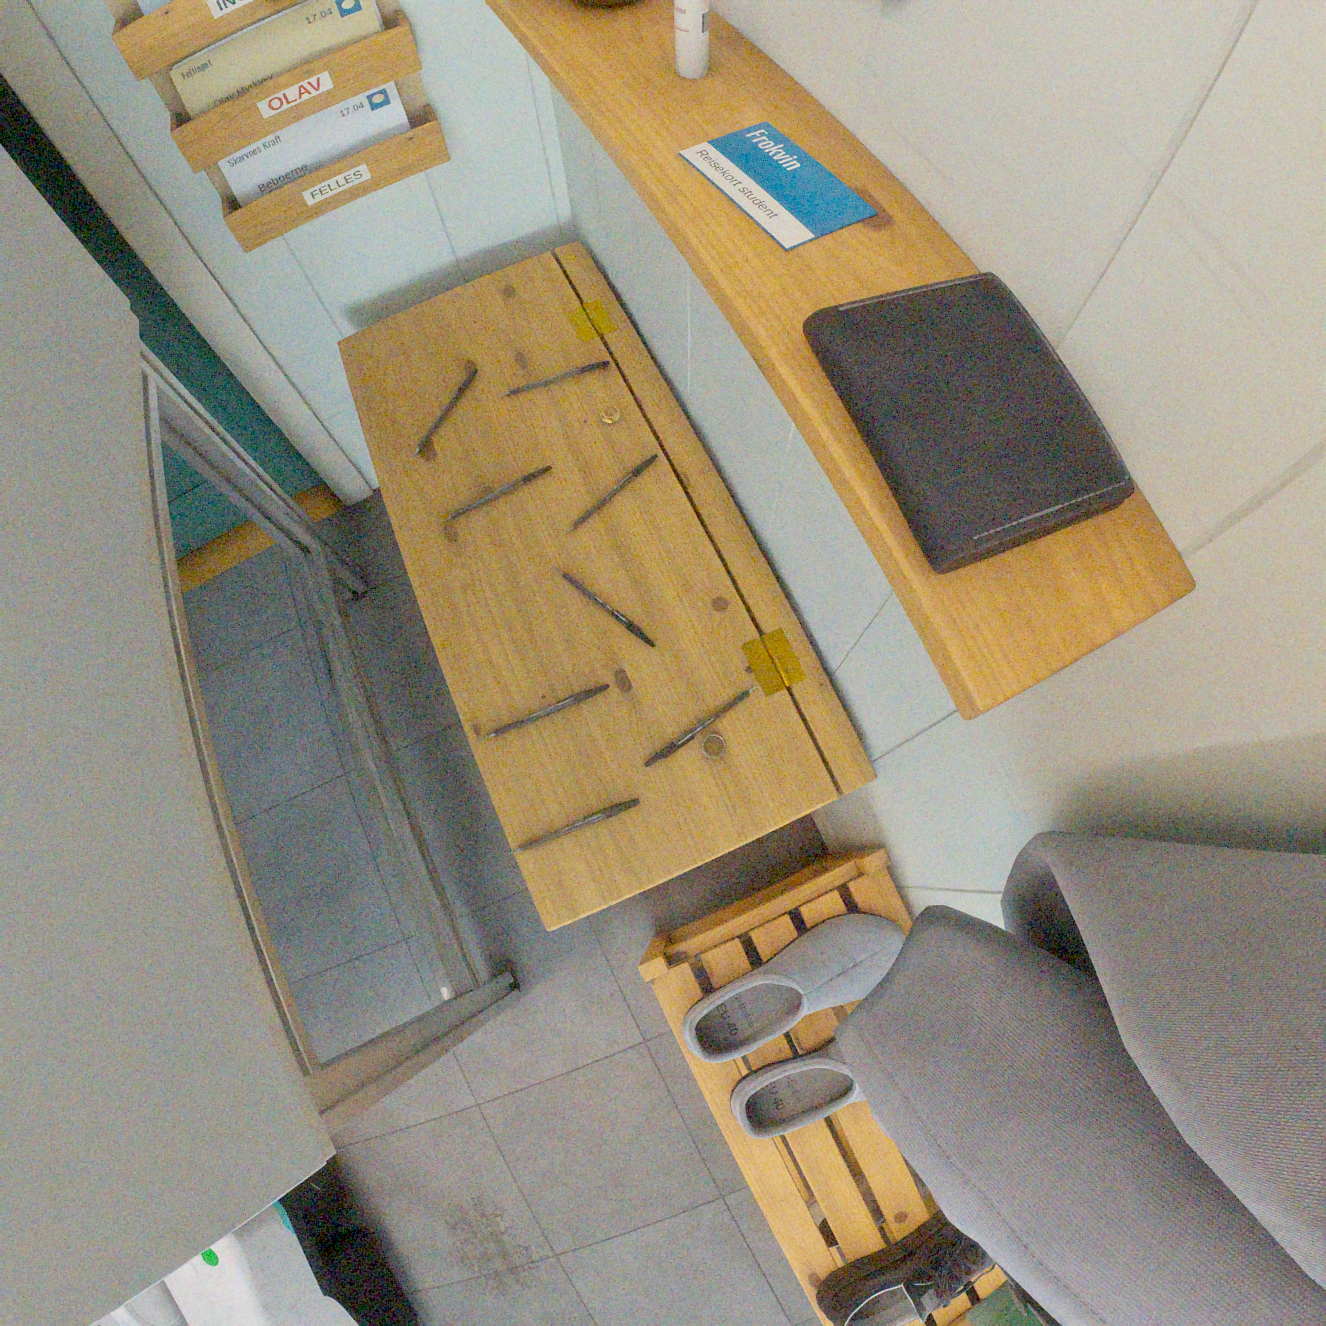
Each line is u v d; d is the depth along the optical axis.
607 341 0.901
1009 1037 0.227
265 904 1.170
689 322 0.727
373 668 1.278
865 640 0.654
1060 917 0.332
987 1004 0.260
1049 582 0.249
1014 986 0.256
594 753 0.762
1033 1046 0.211
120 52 0.431
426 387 0.893
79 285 0.506
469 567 0.822
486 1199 1.027
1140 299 0.215
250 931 0.501
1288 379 0.170
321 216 0.792
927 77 0.249
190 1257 0.244
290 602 1.319
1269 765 0.238
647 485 0.841
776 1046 0.793
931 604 0.248
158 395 0.687
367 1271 0.892
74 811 0.336
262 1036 0.416
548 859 0.735
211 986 0.391
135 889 0.363
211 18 0.454
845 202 0.299
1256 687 0.234
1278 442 0.184
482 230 0.938
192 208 0.681
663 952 0.842
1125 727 0.332
